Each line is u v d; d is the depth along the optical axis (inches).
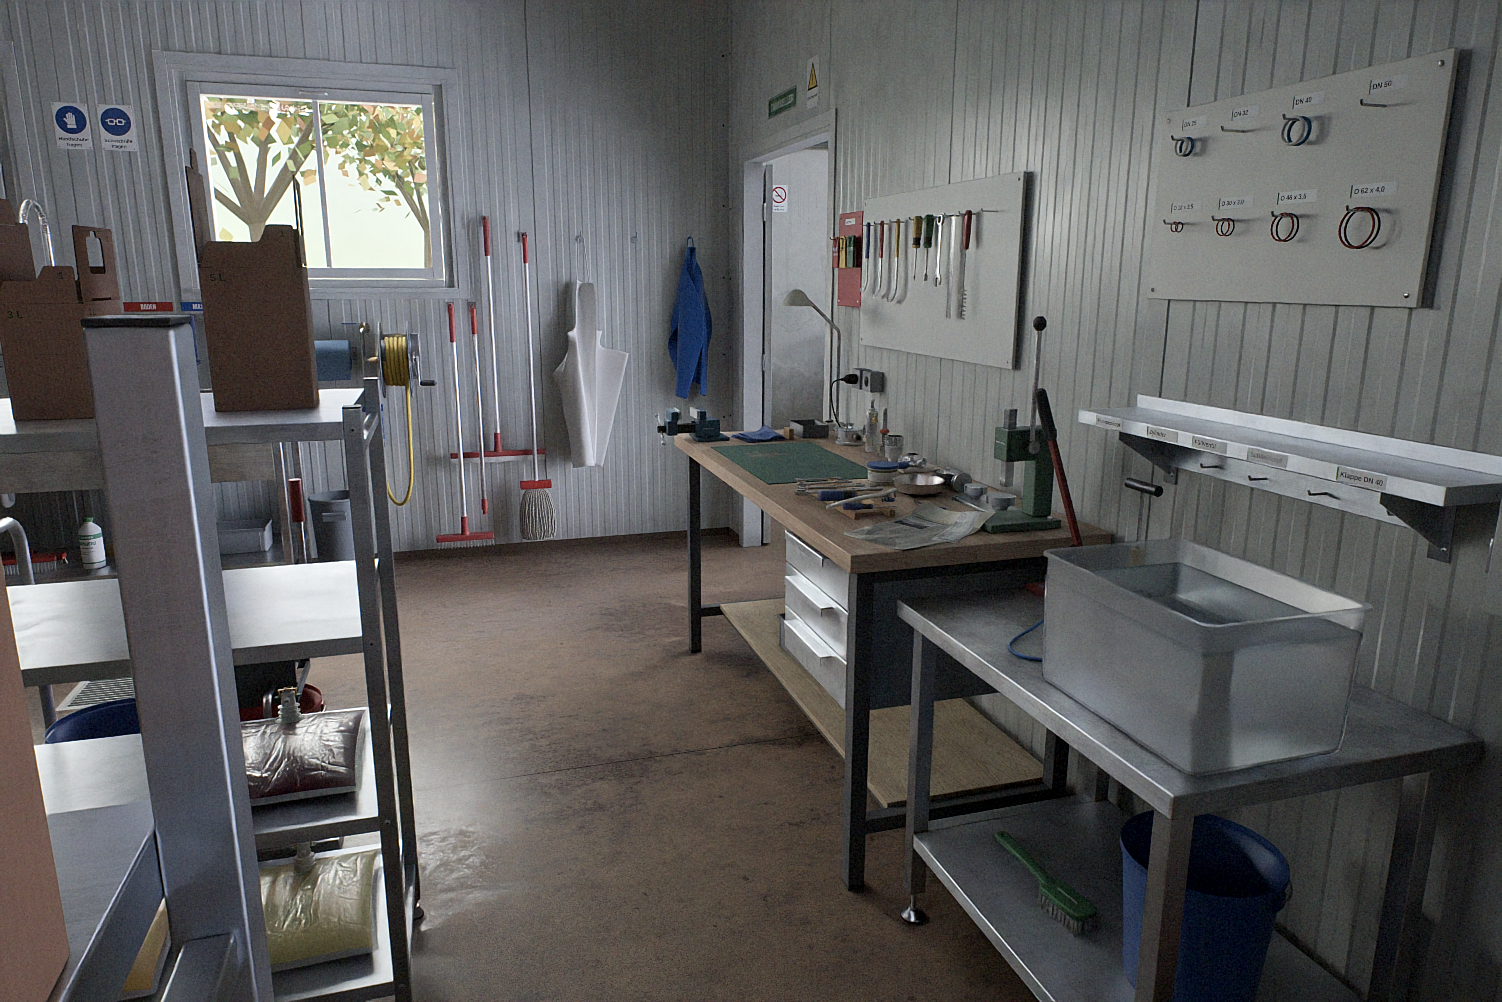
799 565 104.71
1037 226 104.00
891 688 95.55
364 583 66.32
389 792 69.94
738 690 143.38
